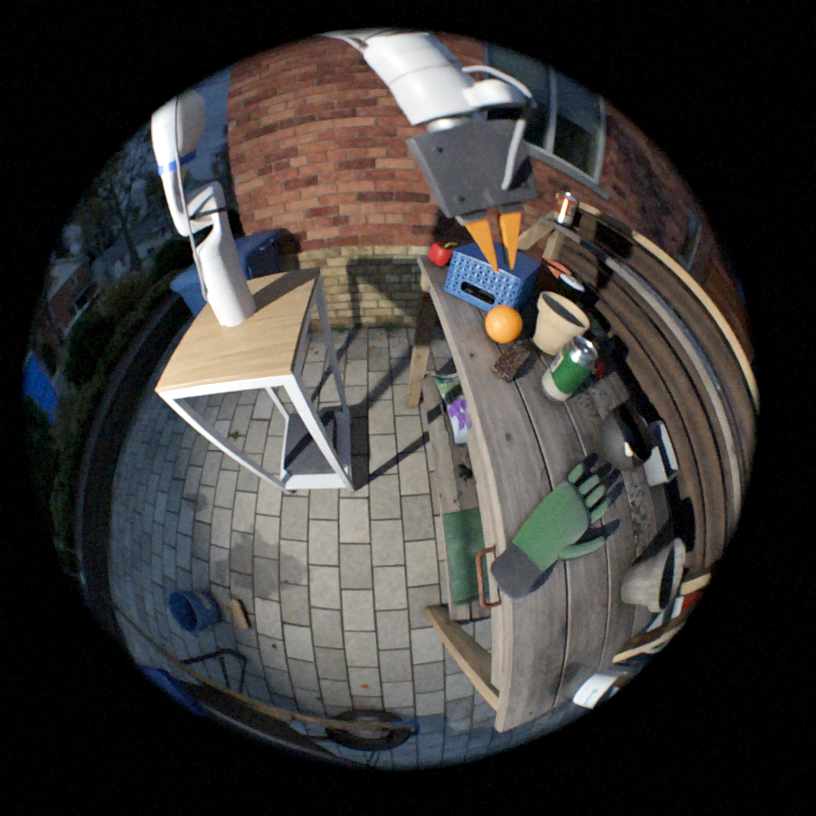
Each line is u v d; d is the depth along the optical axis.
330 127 0.584
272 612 0.707
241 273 0.375
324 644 0.637
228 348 0.388
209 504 0.999
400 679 0.517
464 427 0.996
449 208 0.156
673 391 0.240
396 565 0.918
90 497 0.518
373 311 1.744
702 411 0.139
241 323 0.434
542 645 0.129
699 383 0.149
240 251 0.790
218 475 1.115
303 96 0.340
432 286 0.566
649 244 0.186
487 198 0.141
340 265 1.398
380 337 1.788
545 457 0.299
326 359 1.650
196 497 1.008
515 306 0.463
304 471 0.970
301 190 0.916
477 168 0.116
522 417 0.340
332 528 1.011
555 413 0.345
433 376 1.182
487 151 0.099
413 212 1.112
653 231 0.631
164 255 2.027
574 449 0.304
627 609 0.105
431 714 0.315
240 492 1.072
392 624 0.730
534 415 0.342
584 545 0.197
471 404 0.364
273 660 0.514
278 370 0.354
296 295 0.490
